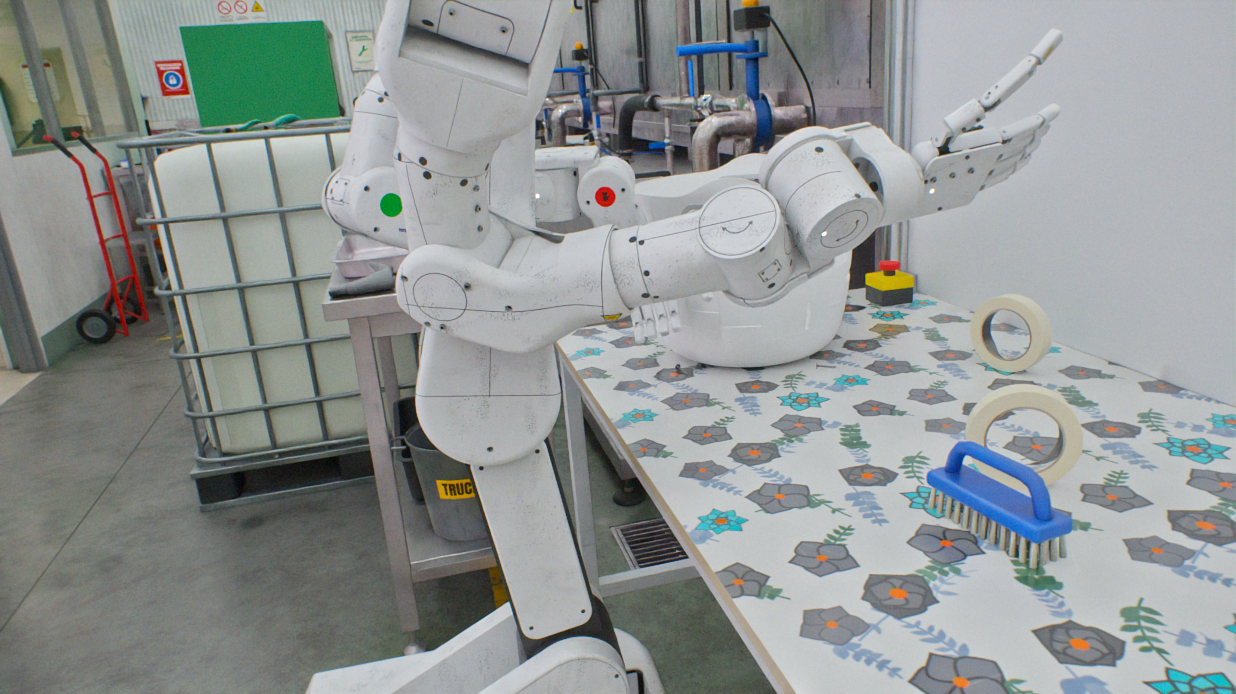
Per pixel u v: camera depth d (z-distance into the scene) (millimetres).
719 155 3505
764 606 796
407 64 703
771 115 2413
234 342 2742
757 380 1372
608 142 4519
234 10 12109
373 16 12572
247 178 2624
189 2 11961
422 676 1221
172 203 2603
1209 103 1120
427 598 2255
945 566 838
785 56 2581
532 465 1042
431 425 946
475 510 2045
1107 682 674
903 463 1056
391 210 1094
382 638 2105
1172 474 984
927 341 1498
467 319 826
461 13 698
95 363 4620
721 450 1129
